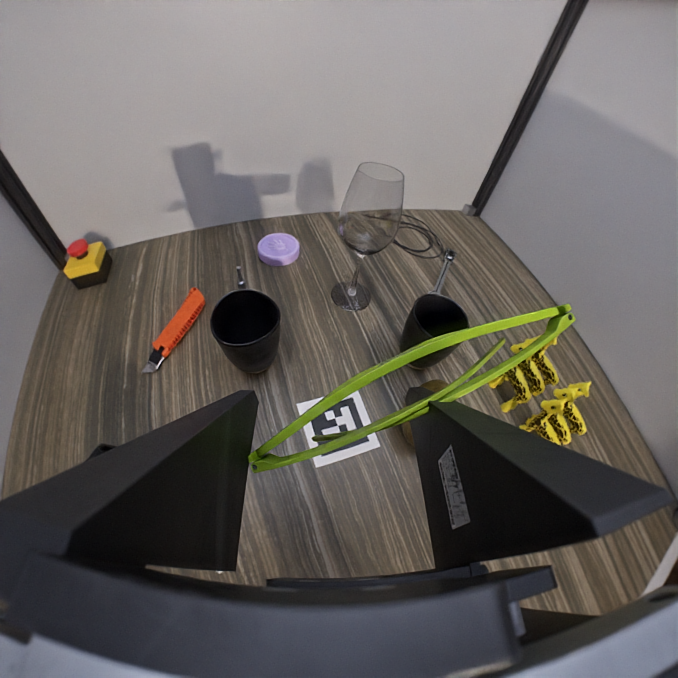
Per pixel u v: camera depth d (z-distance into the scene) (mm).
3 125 214
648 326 368
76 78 223
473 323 485
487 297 534
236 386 358
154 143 352
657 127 263
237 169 457
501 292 552
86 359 335
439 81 403
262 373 374
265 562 244
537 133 480
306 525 275
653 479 338
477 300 522
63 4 155
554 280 565
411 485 316
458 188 665
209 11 228
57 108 238
